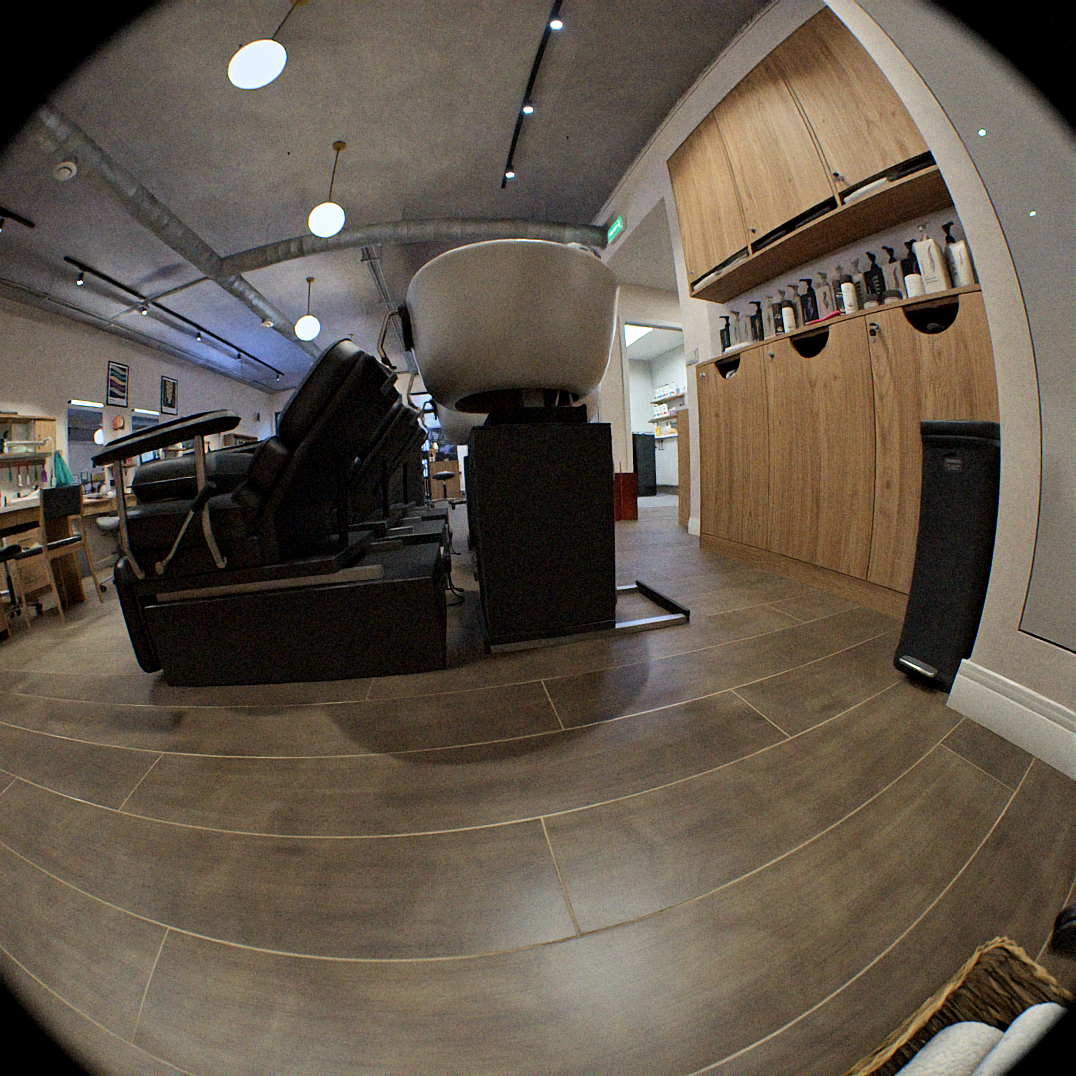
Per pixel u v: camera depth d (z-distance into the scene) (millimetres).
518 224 2754
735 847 389
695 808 469
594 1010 215
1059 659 280
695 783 517
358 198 2358
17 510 955
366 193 2317
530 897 357
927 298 618
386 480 1661
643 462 5556
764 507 1556
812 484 1269
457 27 765
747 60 750
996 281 274
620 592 1407
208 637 767
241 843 373
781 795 457
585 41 934
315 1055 128
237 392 6626
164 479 703
